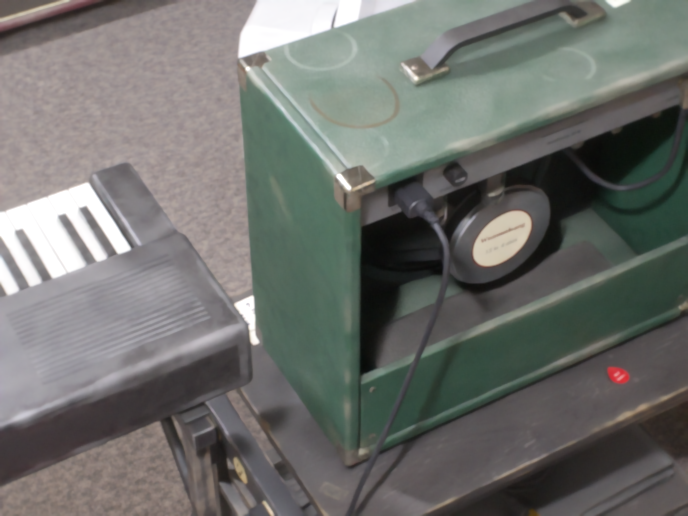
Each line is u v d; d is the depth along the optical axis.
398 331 1.742
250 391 1.760
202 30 3.077
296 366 1.693
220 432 1.795
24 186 2.720
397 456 1.689
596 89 1.461
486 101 1.447
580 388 1.763
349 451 1.641
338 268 1.448
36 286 1.399
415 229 1.719
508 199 1.640
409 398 1.640
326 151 1.392
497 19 1.490
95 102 2.901
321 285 1.513
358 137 1.407
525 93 1.456
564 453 1.709
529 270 1.816
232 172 2.747
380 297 1.831
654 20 1.546
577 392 1.758
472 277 1.701
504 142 1.462
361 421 1.621
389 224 1.719
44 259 1.454
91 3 3.012
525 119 1.428
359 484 1.563
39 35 3.065
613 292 1.717
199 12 3.124
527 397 1.753
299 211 1.492
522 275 1.810
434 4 1.568
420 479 1.665
